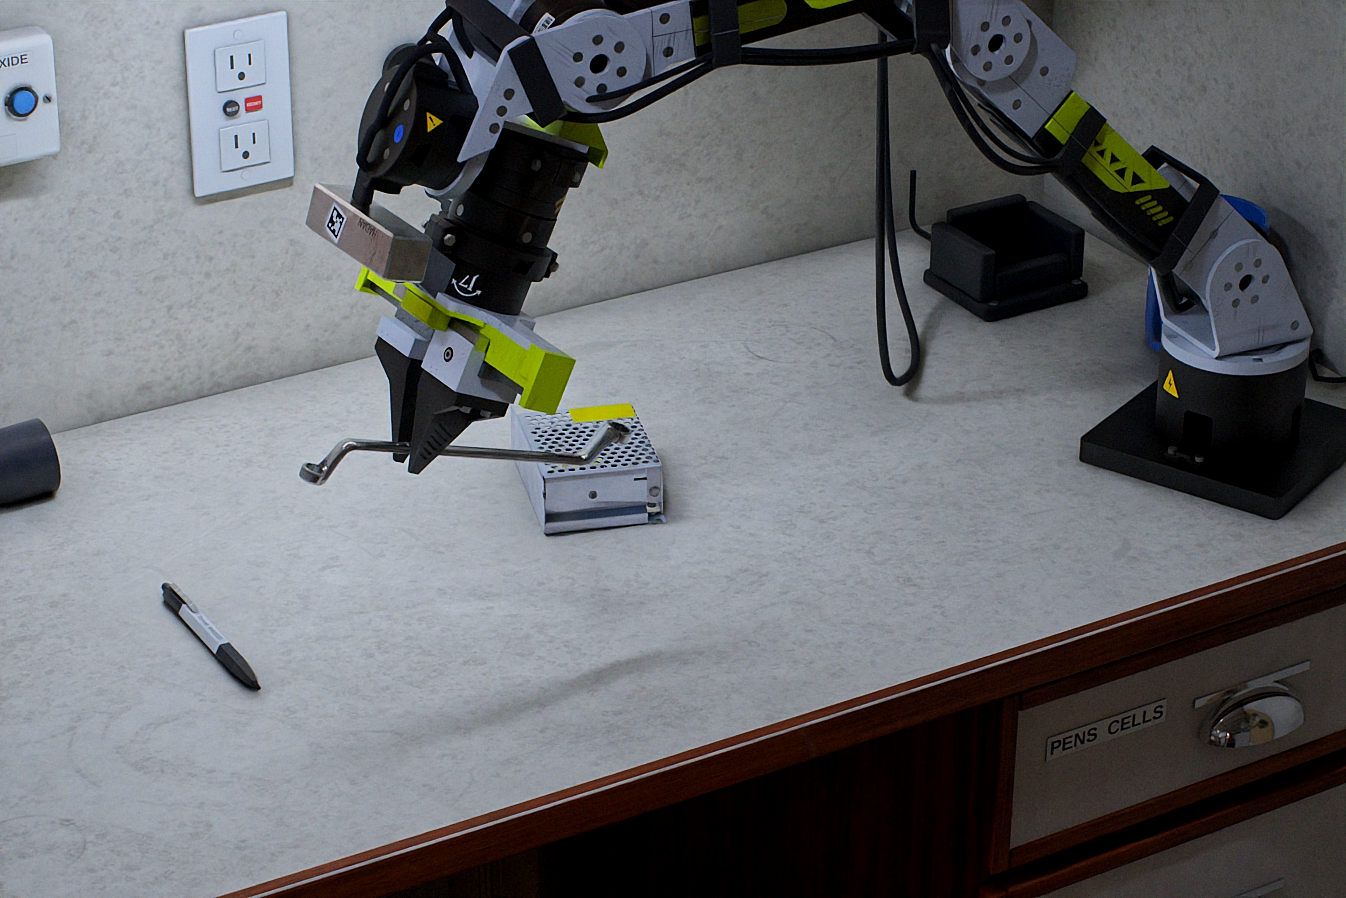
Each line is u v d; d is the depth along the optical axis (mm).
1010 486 2030
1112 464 2047
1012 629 1872
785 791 2128
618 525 1977
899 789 1997
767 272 2319
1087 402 2137
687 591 1909
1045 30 1837
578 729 1772
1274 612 1977
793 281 2306
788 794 2125
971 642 1859
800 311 2260
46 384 2069
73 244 2037
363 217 1698
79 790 1711
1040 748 1919
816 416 2115
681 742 1761
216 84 2035
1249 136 2221
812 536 1970
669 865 2309
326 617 1877
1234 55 2213
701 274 2313
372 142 1710
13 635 1855
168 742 1755
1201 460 2018
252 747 1752
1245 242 1966
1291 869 2096
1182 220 1932
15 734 1760
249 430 2090
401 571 1927
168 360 2110
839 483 2032
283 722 1775
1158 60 2288
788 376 2168
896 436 2090
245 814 1693
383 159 1702
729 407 2125
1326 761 2085
